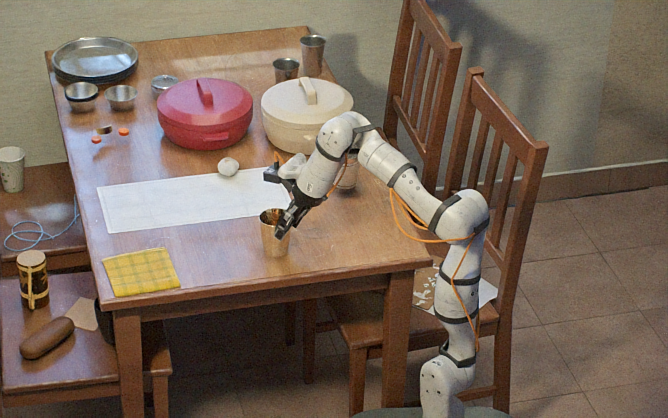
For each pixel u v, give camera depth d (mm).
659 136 5027
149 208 3608
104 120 3948
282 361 4322
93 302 3788
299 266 3429
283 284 3398
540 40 4701
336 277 3425
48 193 4201
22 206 4145
